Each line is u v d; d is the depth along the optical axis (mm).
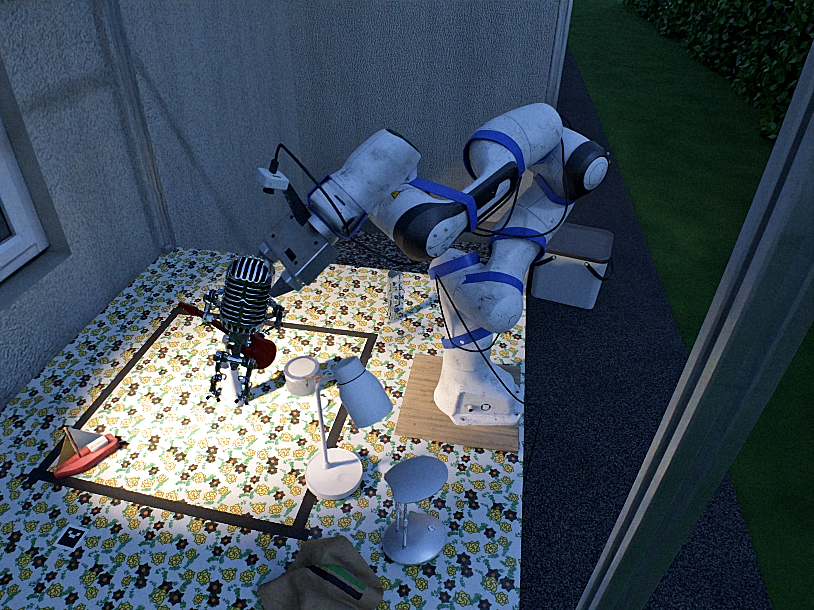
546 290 3072
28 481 1159
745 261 223
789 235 194
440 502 1144
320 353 1526
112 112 1732
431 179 3450
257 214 2969
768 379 232
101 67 1652
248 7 2553
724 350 229
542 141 973
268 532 1080
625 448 2248
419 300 1738
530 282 3258
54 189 1532
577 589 1764
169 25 1966
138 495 1141
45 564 1007
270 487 1167
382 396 940
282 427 1305
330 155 3477
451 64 3025
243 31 2539
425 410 1342
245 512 1116
